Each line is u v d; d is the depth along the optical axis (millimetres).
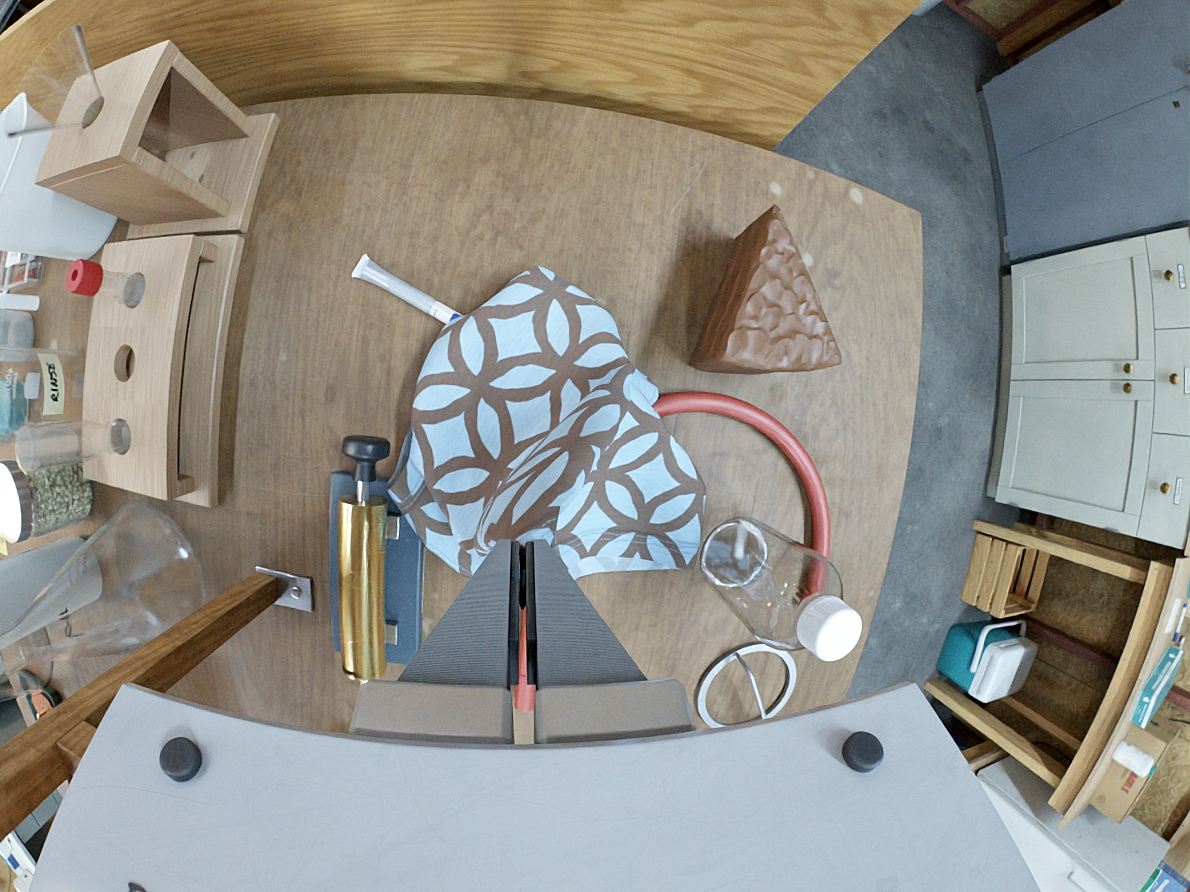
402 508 274
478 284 287
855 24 164
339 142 265
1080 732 843
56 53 104
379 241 277
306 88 267
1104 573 1032
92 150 128
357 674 253
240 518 283
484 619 86
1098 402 857
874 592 342
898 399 327
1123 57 434
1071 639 1091
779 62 218
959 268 1270
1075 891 376
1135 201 618
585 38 228
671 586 320
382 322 283
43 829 707
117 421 225
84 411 217
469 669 74
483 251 285
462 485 271
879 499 333
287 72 241
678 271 300
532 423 267
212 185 244
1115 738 529
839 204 307
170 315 222
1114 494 778
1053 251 1018
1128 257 687
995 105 1118
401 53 241
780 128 291
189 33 162
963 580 1395
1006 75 1002
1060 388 1008
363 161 269
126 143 134
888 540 339
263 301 271
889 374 324
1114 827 464
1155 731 471
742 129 306
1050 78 793
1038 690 1204
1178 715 498
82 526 263
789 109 265
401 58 247
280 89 261
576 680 74
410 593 290
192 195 206
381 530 257
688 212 296
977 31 1195
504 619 87
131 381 222
